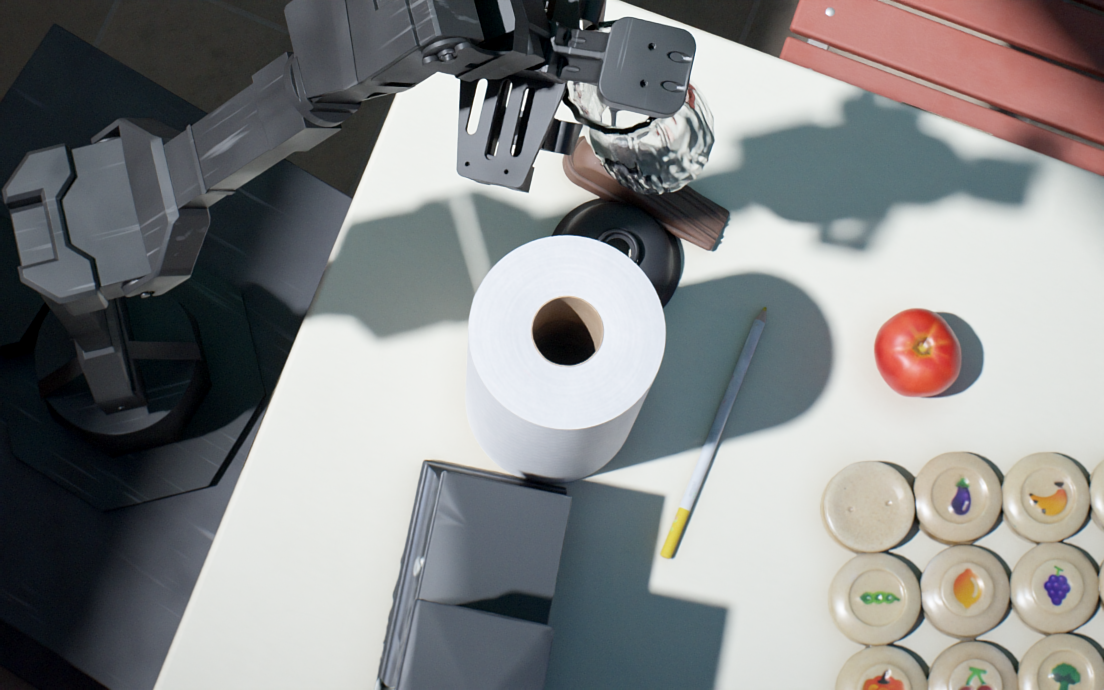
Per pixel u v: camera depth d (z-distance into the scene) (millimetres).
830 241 1676
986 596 1568
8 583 1694
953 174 1698
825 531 1600
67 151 1355
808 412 1630
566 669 1559
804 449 1621
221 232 1799
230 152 1277
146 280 1323
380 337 1638
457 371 1631
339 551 1582
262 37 2502
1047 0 2069
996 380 1643
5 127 1823
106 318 1578
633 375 1403
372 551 1583
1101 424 1634
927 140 1707
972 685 1545
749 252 1671
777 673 1563
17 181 1347
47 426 1730
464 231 1668
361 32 1186
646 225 1648
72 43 1850
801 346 1647
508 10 1197
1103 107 2035
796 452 1620
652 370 1405
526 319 1413
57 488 1722
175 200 1311
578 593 1578
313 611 1566
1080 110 2033
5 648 2245
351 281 1652
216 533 1715
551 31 1221
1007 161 1703
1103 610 1583
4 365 1745
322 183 1817
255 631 1560
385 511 1594
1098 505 1596
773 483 1611
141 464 1723
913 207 1688
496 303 1416
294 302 1782
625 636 1569
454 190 1679
